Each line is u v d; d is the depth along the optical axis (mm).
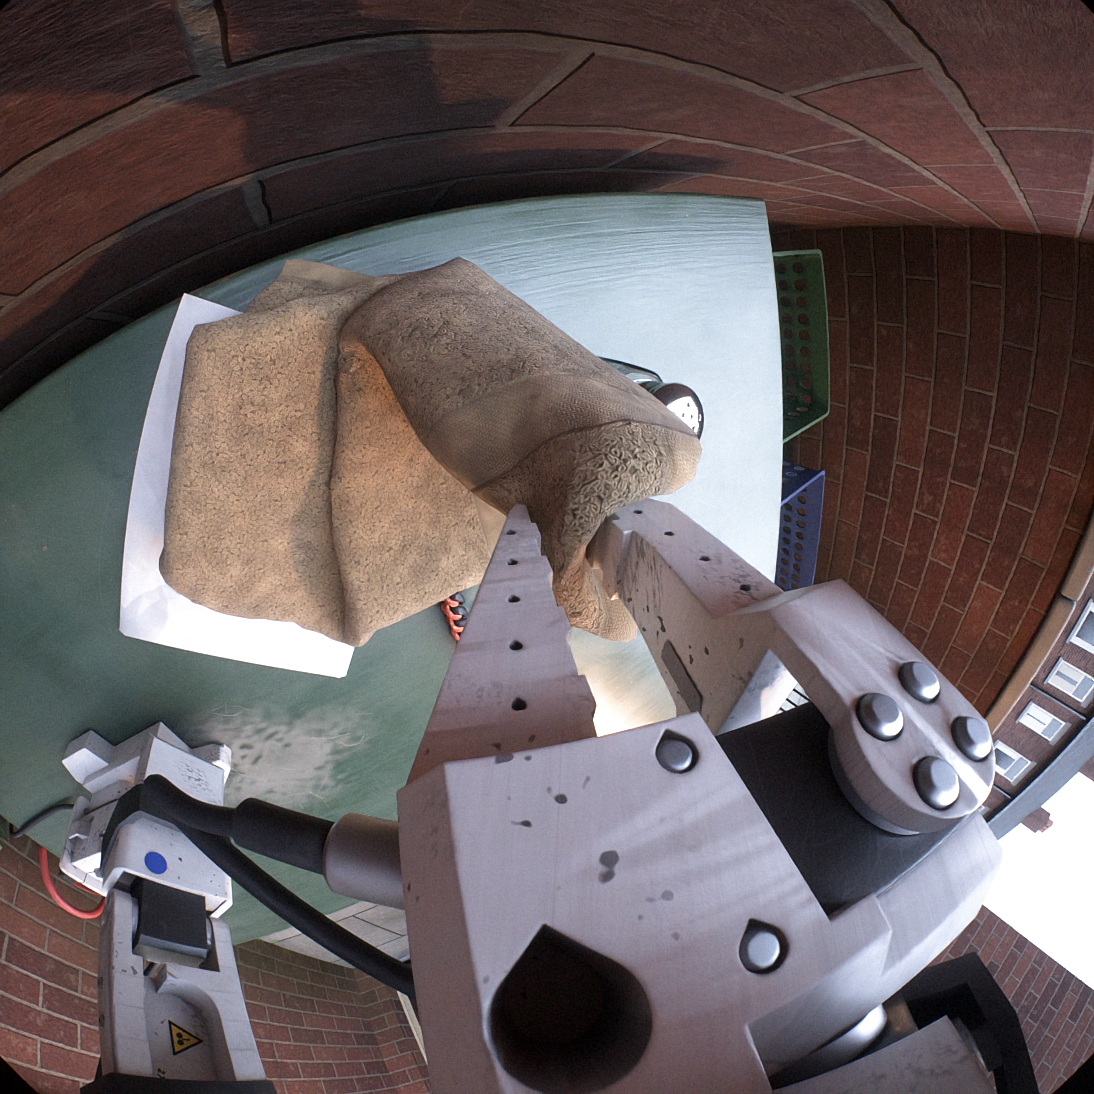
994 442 609
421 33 65
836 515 1098
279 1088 495
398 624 235
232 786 213
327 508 170
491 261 187
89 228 75
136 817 104
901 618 991
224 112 65
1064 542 508
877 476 928
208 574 146
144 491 144
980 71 51
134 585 152
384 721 254
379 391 153
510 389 99
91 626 145
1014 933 695
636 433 85
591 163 225
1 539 106
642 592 86
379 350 120
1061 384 428
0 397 133
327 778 248
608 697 357
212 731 197
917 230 557
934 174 202
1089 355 353
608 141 185
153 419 137
